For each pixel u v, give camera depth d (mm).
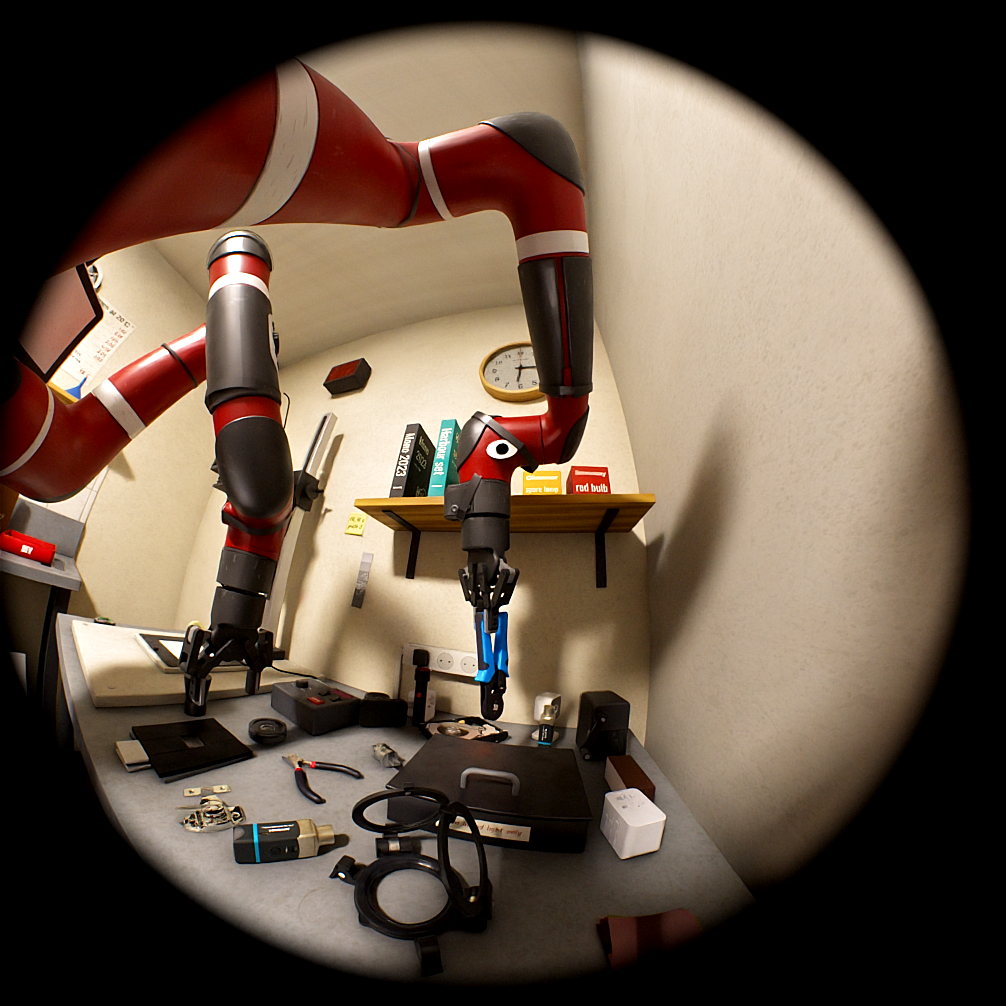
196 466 1106
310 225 744
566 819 171
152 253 581
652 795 206
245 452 225
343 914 70
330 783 232
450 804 145
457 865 141
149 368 241
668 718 371
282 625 768
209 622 856
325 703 388
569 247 223
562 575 648
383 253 914
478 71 276
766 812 106
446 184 187
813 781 80
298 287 1022
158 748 146
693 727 287
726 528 292
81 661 182
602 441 762
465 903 78
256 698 401
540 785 232
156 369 251
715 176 142
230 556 284
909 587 60
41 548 267
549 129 133
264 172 56
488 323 1126
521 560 687
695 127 118
